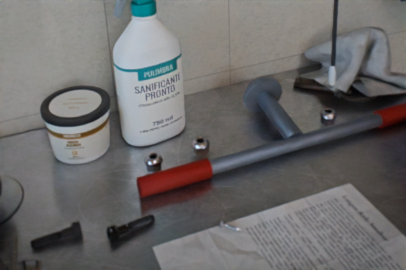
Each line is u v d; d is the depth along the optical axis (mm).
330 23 917
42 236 562
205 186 636
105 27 769
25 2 715
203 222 581
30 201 628
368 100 785
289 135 691
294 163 668
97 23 762
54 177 668
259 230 564
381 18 955
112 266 531
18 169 687
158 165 665
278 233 559
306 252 533
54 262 540
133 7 668
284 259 527
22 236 576
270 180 640
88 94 718
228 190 628
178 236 564
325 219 574
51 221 595
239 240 553
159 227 577
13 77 745
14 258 479
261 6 853
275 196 614
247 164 672
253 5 847
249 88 753
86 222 590
